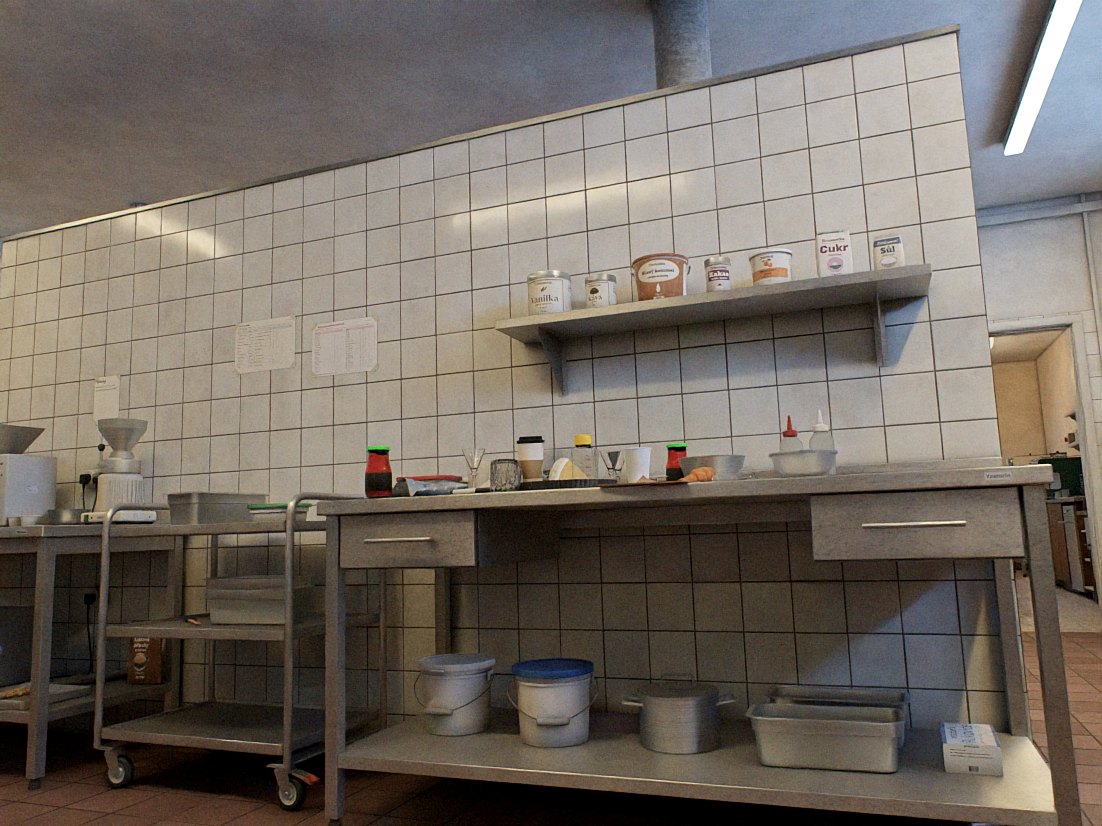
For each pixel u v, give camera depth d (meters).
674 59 3.213
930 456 2.402
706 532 2.610
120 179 4.885
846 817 2.195
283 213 3.379
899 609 2.385
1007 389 11.705
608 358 2.796
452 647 2.881
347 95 4.035
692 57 3.202
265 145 4.522
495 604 2.841
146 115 4.161
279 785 2.408
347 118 4.258
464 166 3.091
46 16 3.355
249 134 4.392
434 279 3.081
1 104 4.012
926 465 2.386
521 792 2.493
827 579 2.464
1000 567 2.246
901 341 2.466
